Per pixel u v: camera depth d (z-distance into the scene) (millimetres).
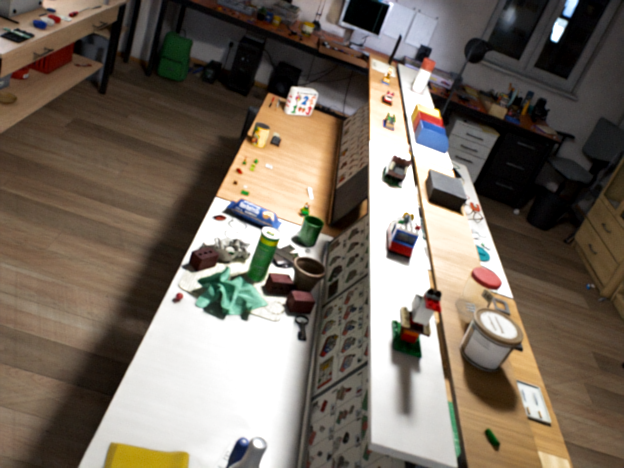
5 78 3825
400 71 3597
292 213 2651
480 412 1248
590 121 6369
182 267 2062
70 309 2788
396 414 1156
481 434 1193
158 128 4676
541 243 5446
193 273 2049
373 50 6050
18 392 2335
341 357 1785
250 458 1196
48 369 2471
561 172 5969
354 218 2820
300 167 3085
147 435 1467
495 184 5822
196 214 3840
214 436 1533
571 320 4417
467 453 1136
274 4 5591
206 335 1827
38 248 3058
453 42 6070
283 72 6021
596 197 5622
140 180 3946
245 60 5685
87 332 2709
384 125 2605
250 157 2977
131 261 3228
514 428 1243
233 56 6220
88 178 3751
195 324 1850
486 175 5785
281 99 3853
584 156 6541
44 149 3853
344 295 2065
